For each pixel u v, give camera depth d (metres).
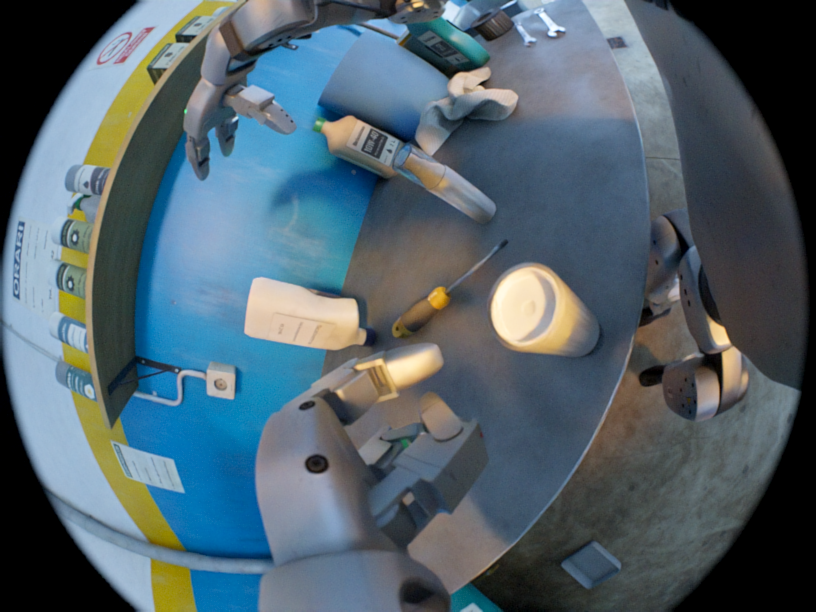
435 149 0.404
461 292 0.295
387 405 0.373
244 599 0.309
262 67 0.349
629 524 0.346
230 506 0.554
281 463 0.061
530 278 0.089
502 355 0.229
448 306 0.309
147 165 0.230
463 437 0.084
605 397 0.135
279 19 0.061
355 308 0.375
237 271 0.500
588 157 0.167
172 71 0.122
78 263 0.182
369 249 0.560
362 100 0.393
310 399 0.100
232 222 0.464
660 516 0.249
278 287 0.309
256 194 0.479
